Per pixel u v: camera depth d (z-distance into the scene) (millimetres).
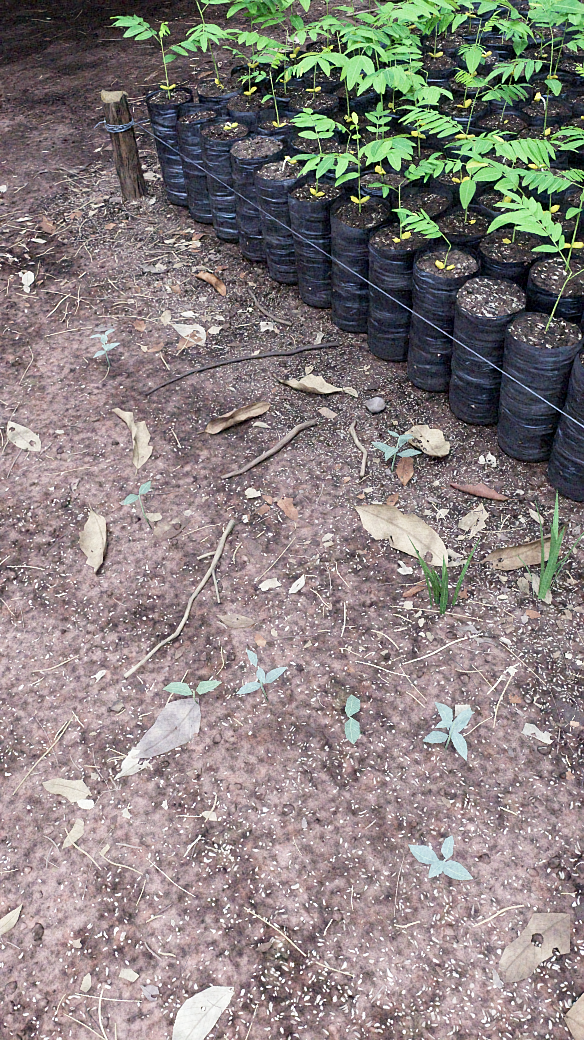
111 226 1559
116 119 1531
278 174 1278
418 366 1153
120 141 1559
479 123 1370
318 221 1215
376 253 1113
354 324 1268
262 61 1410
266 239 1343
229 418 1151
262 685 833
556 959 674
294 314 1329
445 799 772
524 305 998
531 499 1026
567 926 692
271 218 1300
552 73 1485
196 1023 658
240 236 1425
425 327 1102
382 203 1197
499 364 1038
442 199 1202
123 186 1624
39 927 712
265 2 1465
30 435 1159
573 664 862
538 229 887
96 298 1392
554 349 928
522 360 953
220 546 992
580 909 699
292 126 1385
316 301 1323
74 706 858
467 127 1307
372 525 1009
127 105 1531
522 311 993
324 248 1250
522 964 673
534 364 947
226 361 1246
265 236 1342
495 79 1492
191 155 1459
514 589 932
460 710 832
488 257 1069
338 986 668
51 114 1954
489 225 1139
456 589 906
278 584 955
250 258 1440
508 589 932
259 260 1436
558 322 973
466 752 772
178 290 1396
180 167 1547
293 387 1193
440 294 1057
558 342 945
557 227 902
